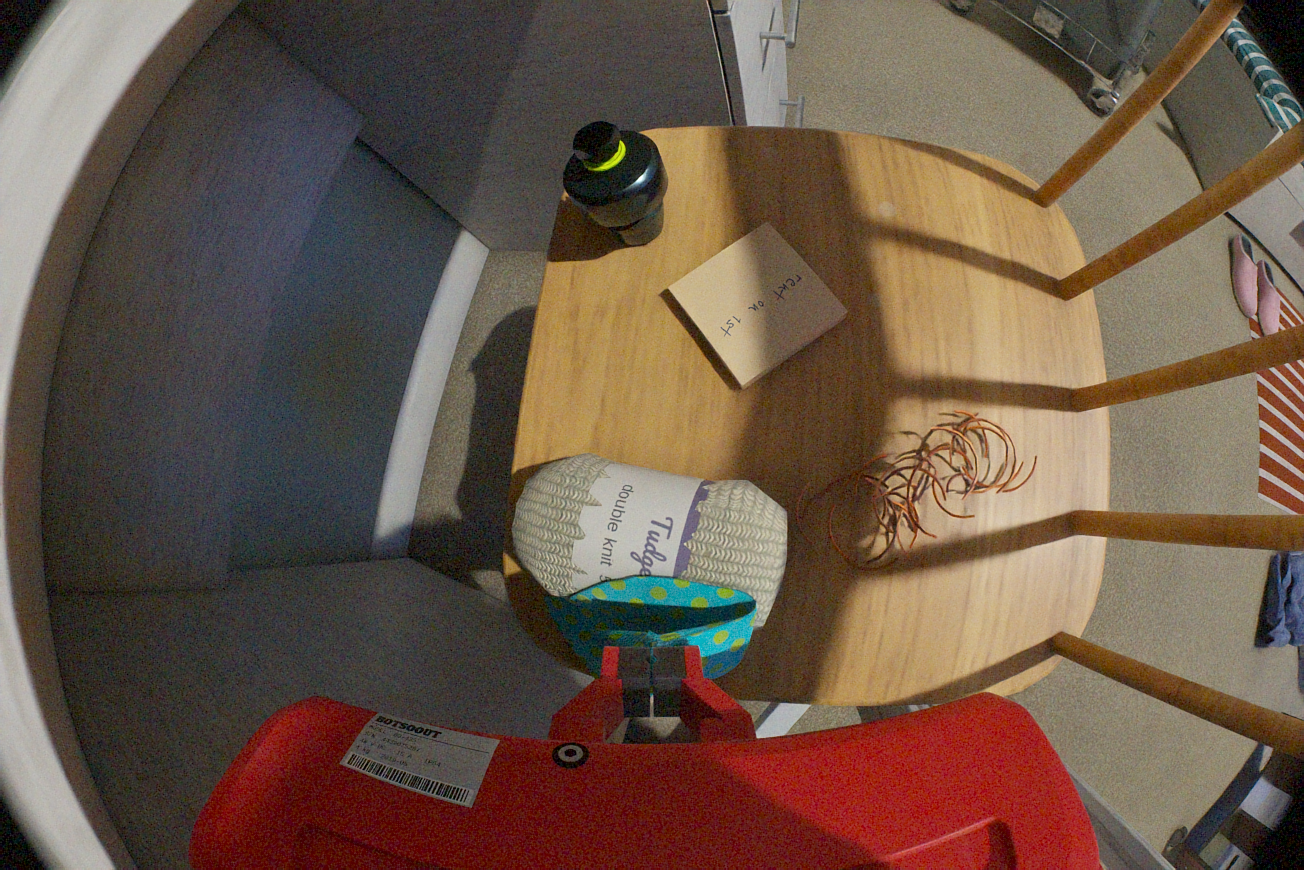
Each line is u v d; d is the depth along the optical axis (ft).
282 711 0.255
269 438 1.704
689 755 0.276
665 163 0.959
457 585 2.556
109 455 0.781
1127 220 1.731
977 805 0.184
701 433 0.854
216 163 0.921
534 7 0.912
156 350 0.927
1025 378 0.696
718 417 0.849
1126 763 1.260
